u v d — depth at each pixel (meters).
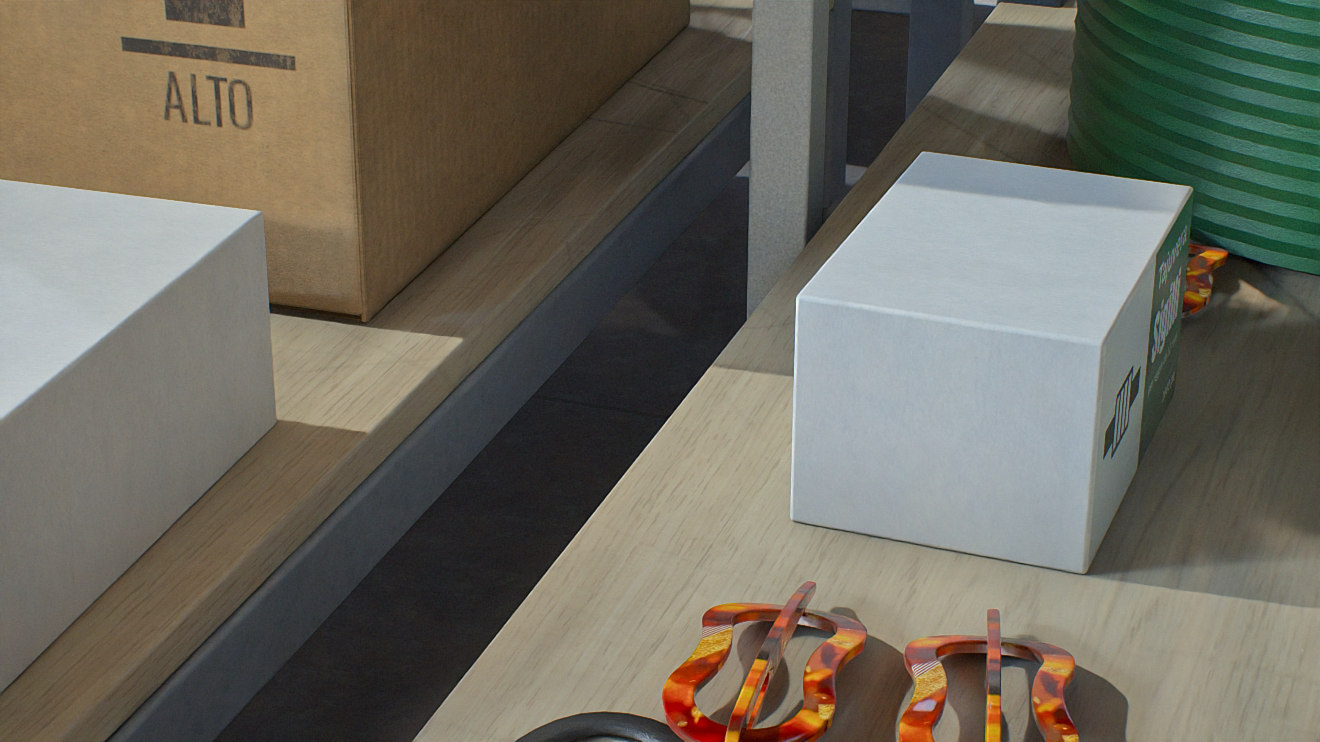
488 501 1.339
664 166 1.307
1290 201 1.141
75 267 0.922
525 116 1.246
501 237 1.190
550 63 1.270
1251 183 1.149
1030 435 0.889
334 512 0.984
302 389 1.040
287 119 1.068
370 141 1.074
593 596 0.890
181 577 0.901
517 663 0.849
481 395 1.105
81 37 1.084
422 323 1.101
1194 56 1.153
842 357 0.904
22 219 0.964
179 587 0.894
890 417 0.906
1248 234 1.159
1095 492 0.893
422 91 1.119
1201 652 0.857
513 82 1.224
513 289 1.135
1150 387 0.974
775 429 1.009
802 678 0.841
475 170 1.193
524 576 1.267
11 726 0.814
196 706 0.891
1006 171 1.014
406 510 1.044
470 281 1.143
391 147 1.096
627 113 1.348
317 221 1.083
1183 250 0.999
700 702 0.828
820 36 1.223
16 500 0.823
